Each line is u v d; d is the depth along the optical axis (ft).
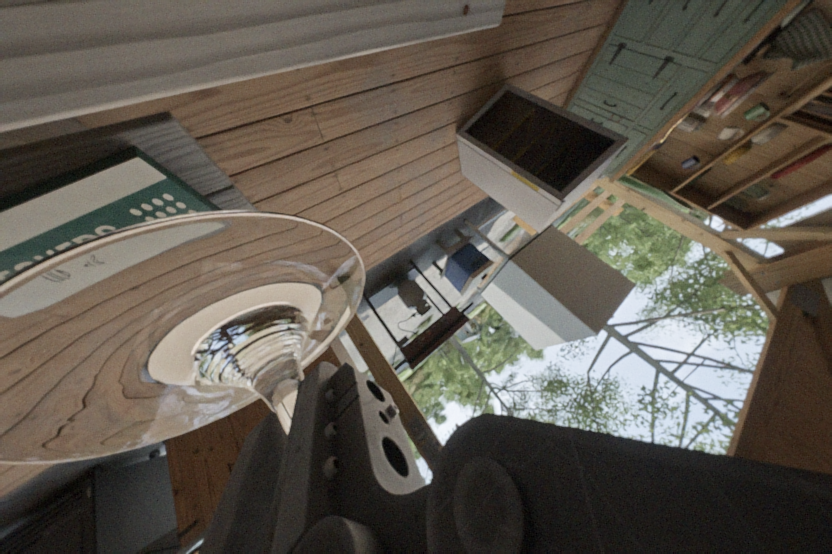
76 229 1.133
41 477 4.153
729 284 7.416
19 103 0.405
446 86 3.712
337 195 3.886
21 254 1.075
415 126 3.892
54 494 4.736
